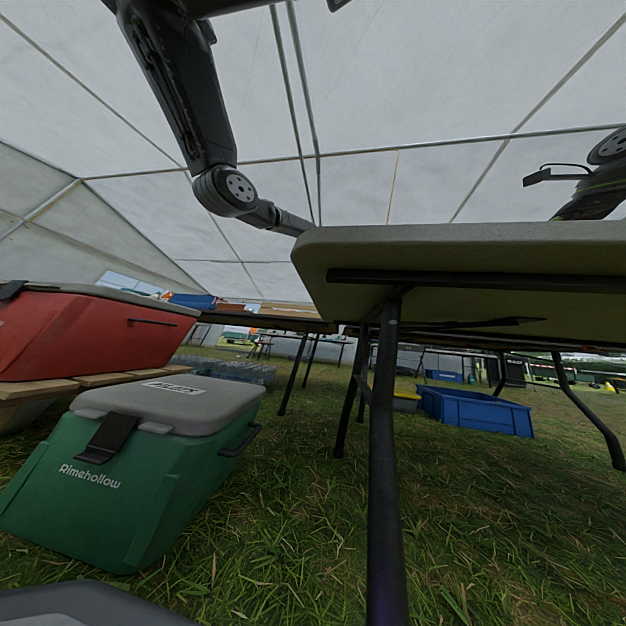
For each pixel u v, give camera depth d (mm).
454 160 1532
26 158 1844
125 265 2803
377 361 253
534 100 1127
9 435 461
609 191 271
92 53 1037
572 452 722
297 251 205
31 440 452
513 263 182
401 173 1672
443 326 388
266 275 3517
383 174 1701
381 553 134
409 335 942
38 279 2056
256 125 1407
